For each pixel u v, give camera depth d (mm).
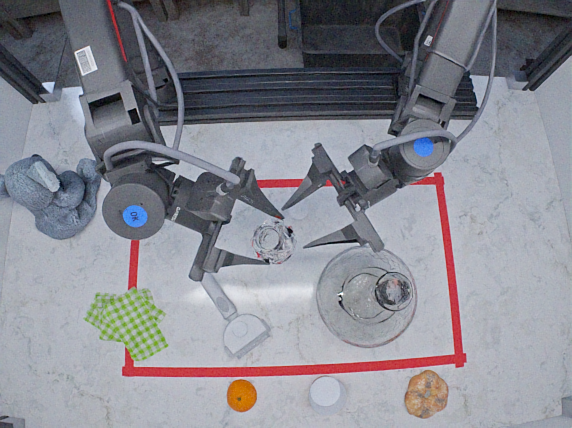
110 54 357
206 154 796
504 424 645
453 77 439
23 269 728
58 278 723
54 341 689
